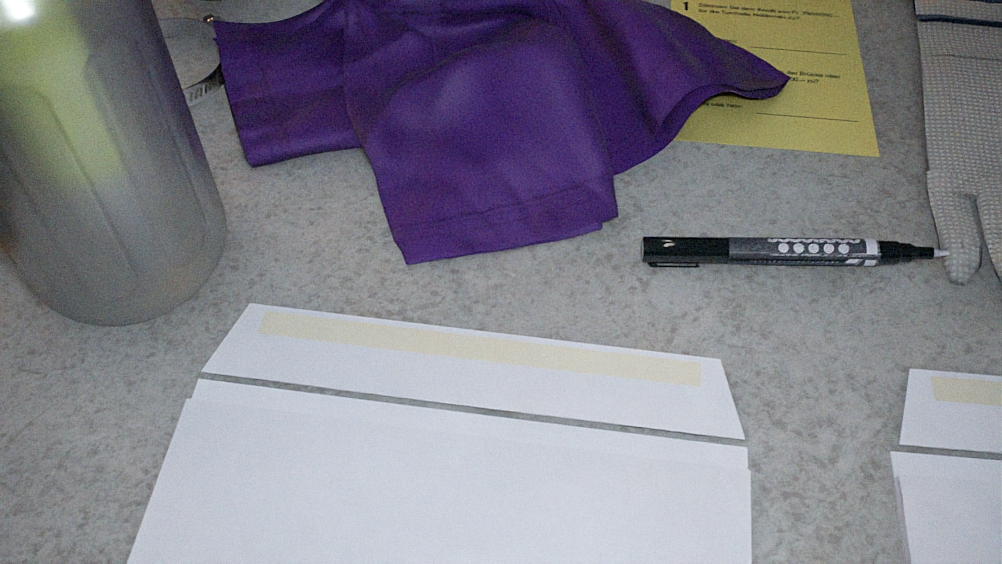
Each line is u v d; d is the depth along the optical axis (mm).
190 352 403
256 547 348
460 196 448
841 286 426
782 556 353
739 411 389
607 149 452
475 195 446
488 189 447
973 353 405
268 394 391
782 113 489
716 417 381
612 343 407
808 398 392
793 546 355
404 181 457
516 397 386
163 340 406
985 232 433
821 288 425
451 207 445
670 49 456
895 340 409
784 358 403
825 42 522
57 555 351
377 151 458
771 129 482
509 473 366
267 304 418
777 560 352
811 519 362
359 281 425
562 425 384
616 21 472
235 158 468
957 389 390
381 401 390
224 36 497
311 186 458
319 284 424
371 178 461
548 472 367
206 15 532
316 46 510
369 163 467
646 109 457
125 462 373
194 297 420
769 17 534
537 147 452
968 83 492
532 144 453
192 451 371
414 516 356
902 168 468
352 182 459
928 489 363
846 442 381
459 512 357
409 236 436
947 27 522
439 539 351
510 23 517
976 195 448
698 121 485
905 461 375
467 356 397
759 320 415
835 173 465
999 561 347
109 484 368
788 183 461
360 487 363
